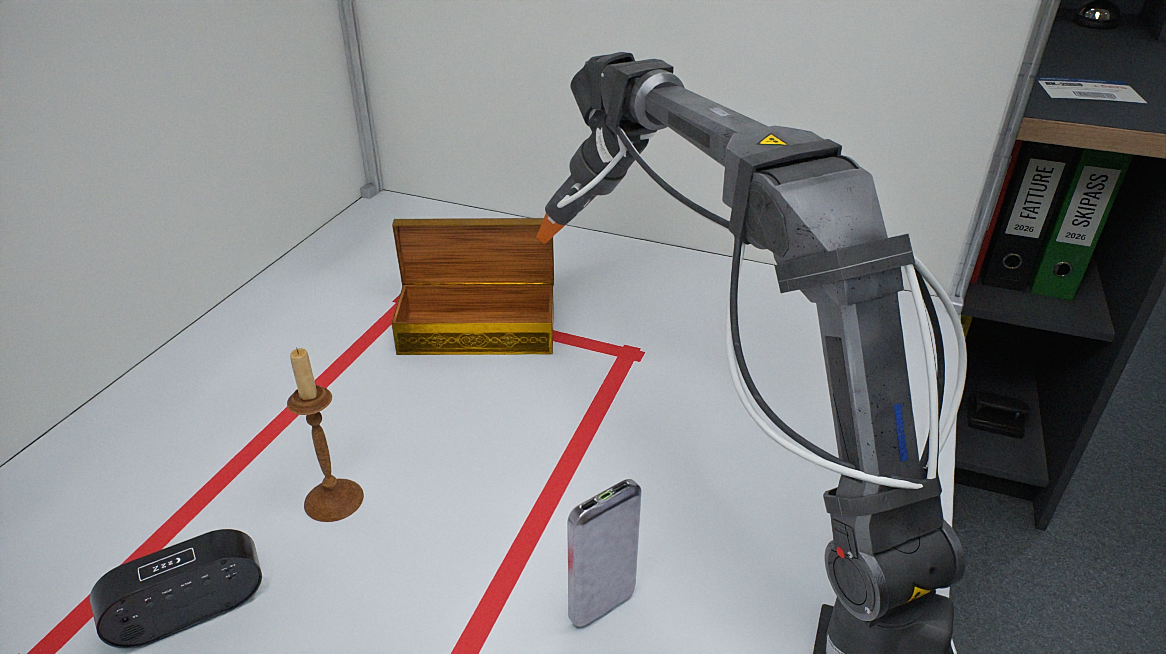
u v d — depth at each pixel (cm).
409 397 98.7
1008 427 184.2
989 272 164.1
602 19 112.7
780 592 76.4
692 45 110.1
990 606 160.1
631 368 103.2
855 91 105.6
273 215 121.3
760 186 61.2
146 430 93.9
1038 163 150.0
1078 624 156.9
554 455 90.8
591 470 89.0
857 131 108.3
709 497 85.9
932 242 112.6
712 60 110.2
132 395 98.9
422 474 88.5
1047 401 186.8
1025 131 133.2
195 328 110.0
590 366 103.5
